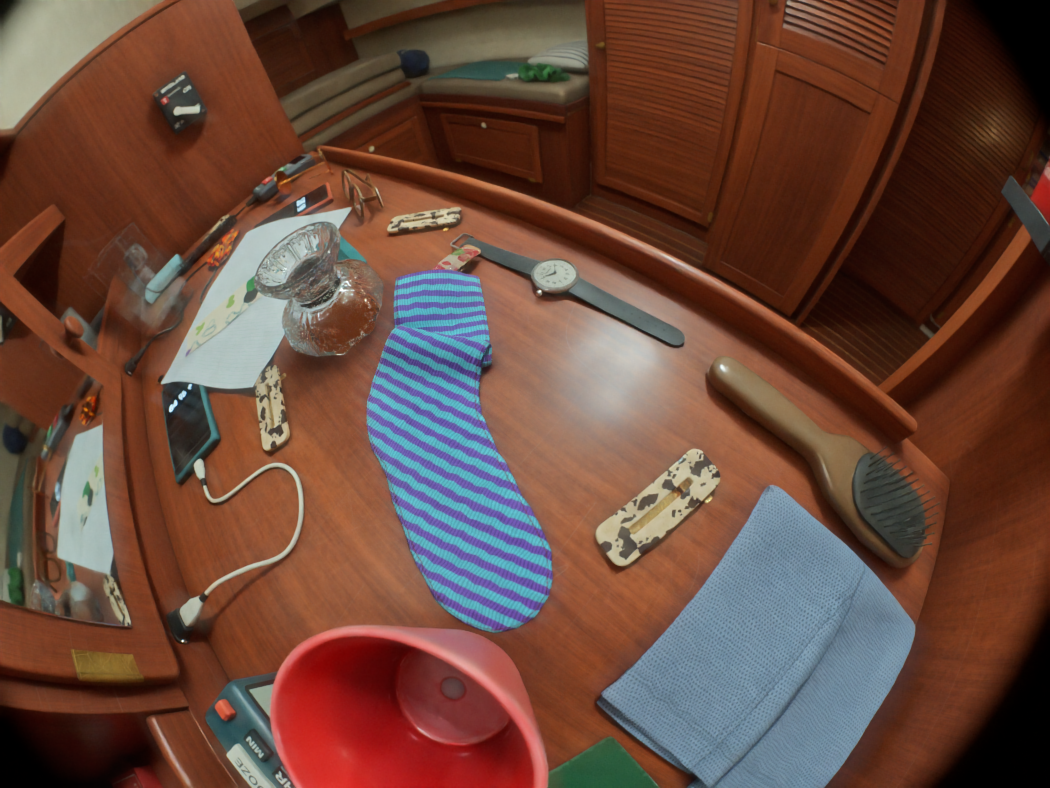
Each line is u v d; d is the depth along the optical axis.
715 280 0.234
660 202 1.376
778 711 0.090
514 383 0.248
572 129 1.264
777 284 1.051
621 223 1.501
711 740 0.098
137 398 0.314
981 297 0.110
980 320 0.116
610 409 0.226
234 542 0.213
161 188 0.423
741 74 0.712
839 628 0.105
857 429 0.175
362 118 1.497
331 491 0.226
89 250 0.350
